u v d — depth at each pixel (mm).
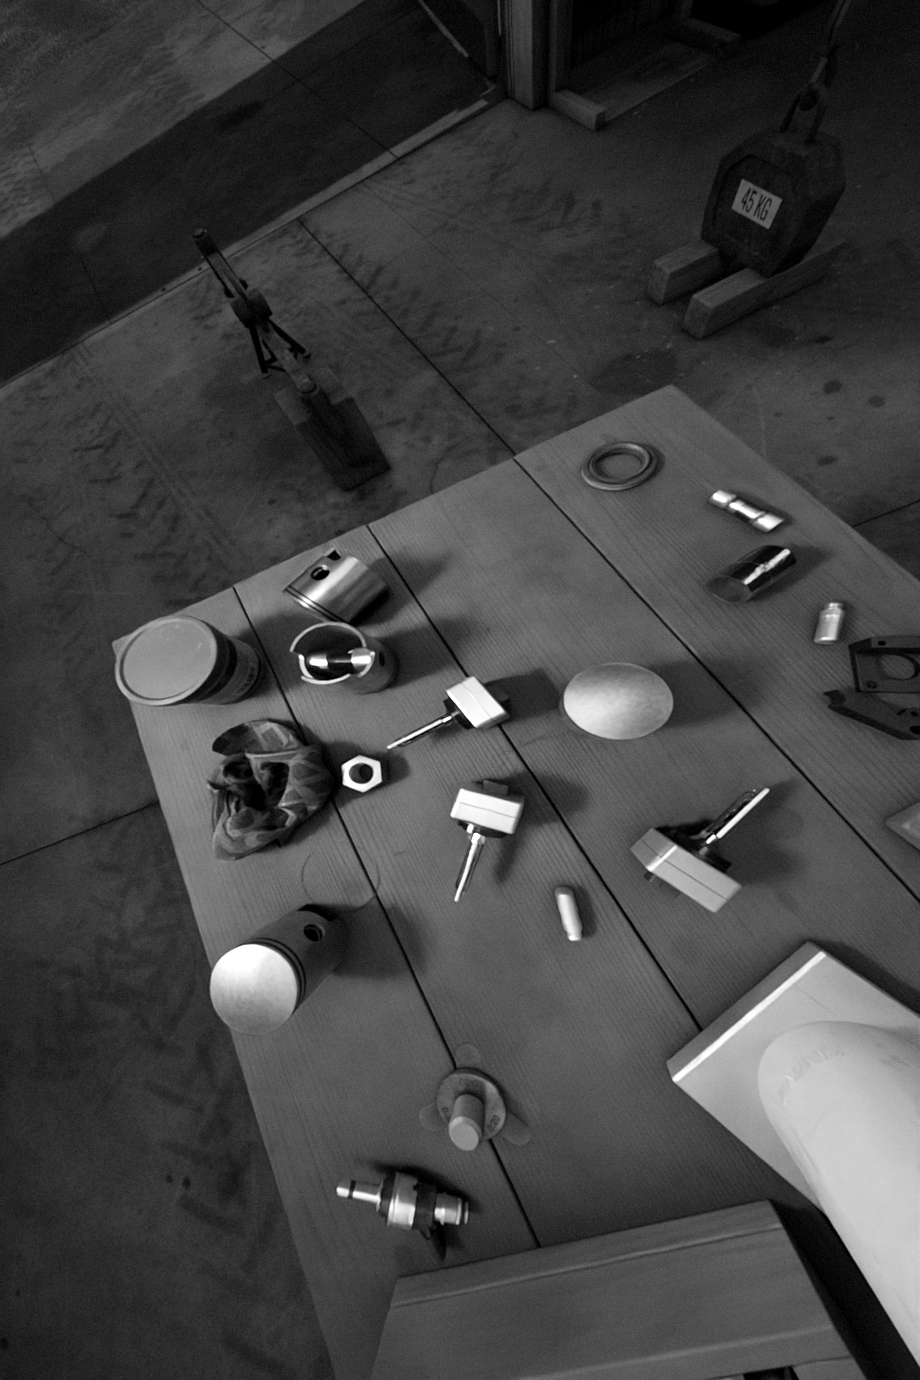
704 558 278
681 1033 217
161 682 280
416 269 1601
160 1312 908
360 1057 248
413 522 339
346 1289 221
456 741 284
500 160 1656
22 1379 935
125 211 2253
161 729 343
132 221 2206
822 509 269
